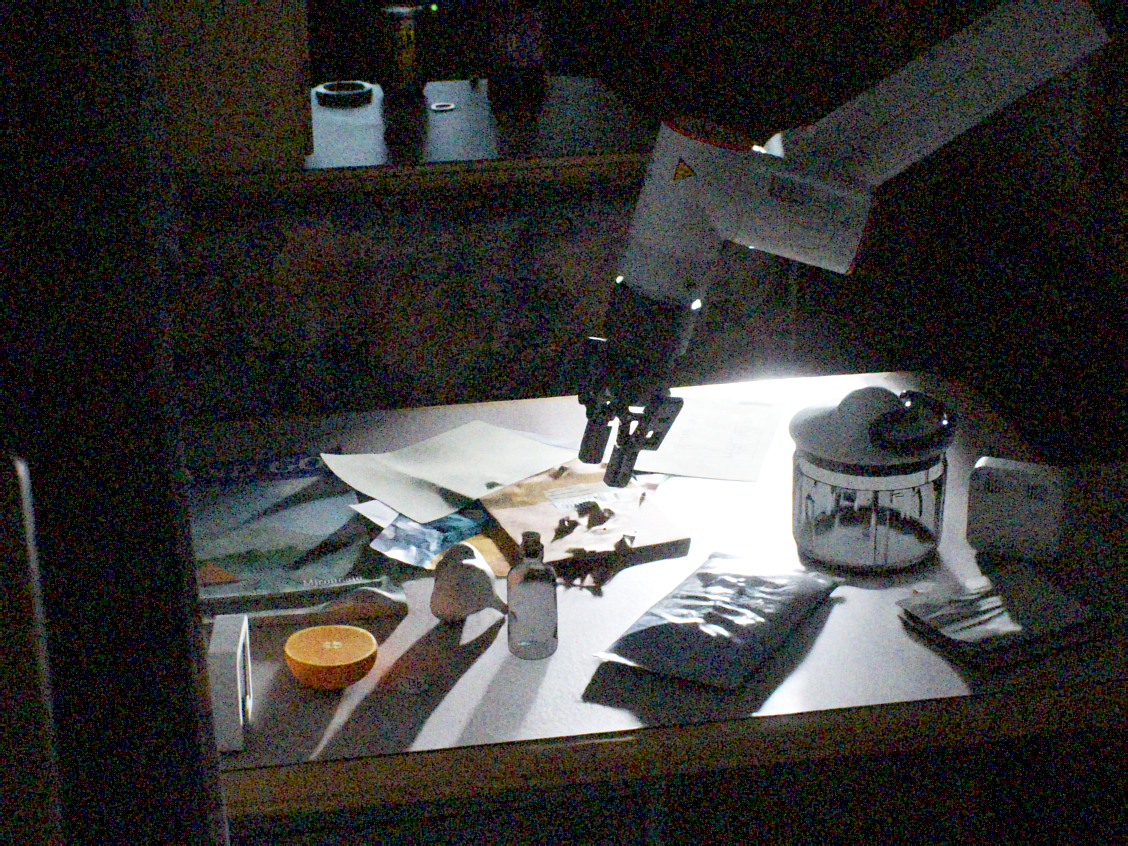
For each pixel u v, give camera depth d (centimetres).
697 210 187.4
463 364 267.8
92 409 100.4
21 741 73.4
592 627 184.7
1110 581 191.9
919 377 237.4
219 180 267.1
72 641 104.7
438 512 205.7
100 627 104.0
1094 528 201.9
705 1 381.2
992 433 222.9
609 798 174.8
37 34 95.3
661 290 189.6
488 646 181.7
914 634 183.1
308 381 265.6
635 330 191.2
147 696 104.8
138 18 231.2
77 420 100.8
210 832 108.1
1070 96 313.0
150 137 235.4
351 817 170.8
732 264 270.6
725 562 193.9
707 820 257.2
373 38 400.7
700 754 168.5
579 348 271.0
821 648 181.0
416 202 269.1
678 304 191.3
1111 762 301.3
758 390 234.2
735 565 193.0
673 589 189.5
